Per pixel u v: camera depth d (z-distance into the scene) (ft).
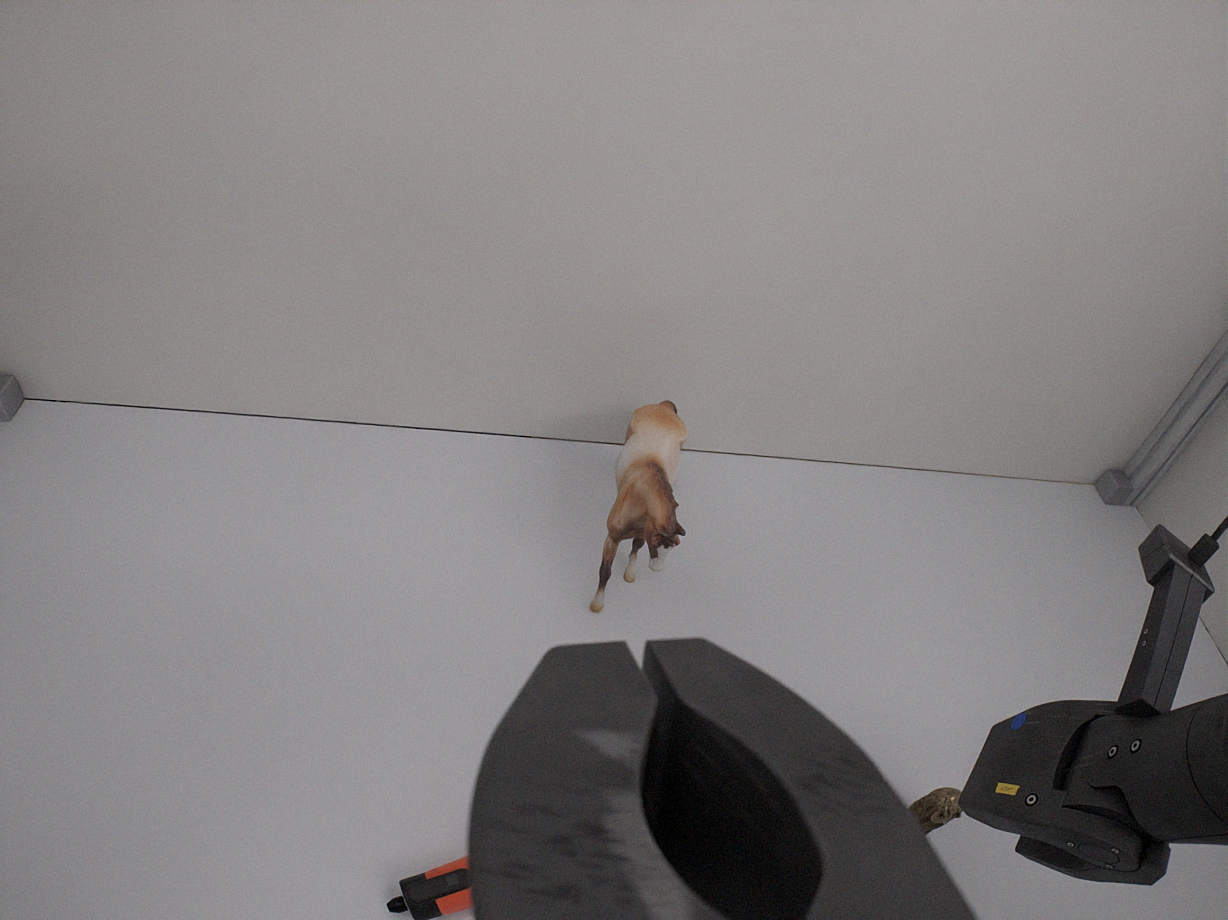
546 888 0.262
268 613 1.733
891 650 2.087
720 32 1.526
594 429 2.413
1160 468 2.769
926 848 0.286
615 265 1.977
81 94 1.368
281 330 1.987
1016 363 2.383
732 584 2.149
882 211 1.917
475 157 1.701
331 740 1.545
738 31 1.526
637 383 2.291
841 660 2.027
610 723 0.375
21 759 1.265
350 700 1.630
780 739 0.363
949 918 0.249
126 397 2.065
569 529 2.166
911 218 1.938
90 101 1.384
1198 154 1.779
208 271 1.804
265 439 2.140
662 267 1.996
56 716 1.353
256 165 1.612
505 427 2.365
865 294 2.122
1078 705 1.151
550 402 2.309
